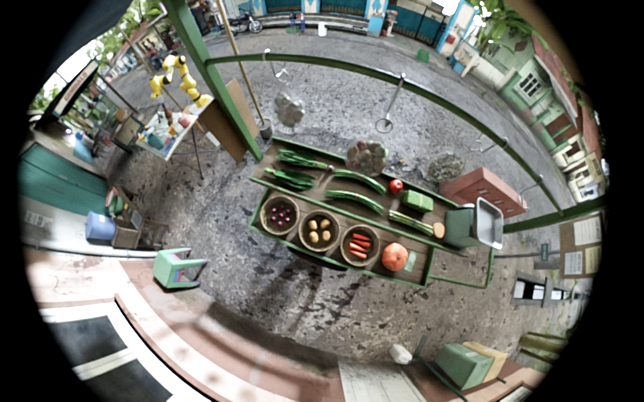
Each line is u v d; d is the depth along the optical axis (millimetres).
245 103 504
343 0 3253
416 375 727
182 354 468
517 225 284
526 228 239
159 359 331
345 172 662
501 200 971
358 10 3509
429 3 3297
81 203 734
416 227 584
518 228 276
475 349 583
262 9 4041
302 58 208
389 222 618
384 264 840
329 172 700
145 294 708
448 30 2501
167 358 363
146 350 324
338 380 721
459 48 2751
